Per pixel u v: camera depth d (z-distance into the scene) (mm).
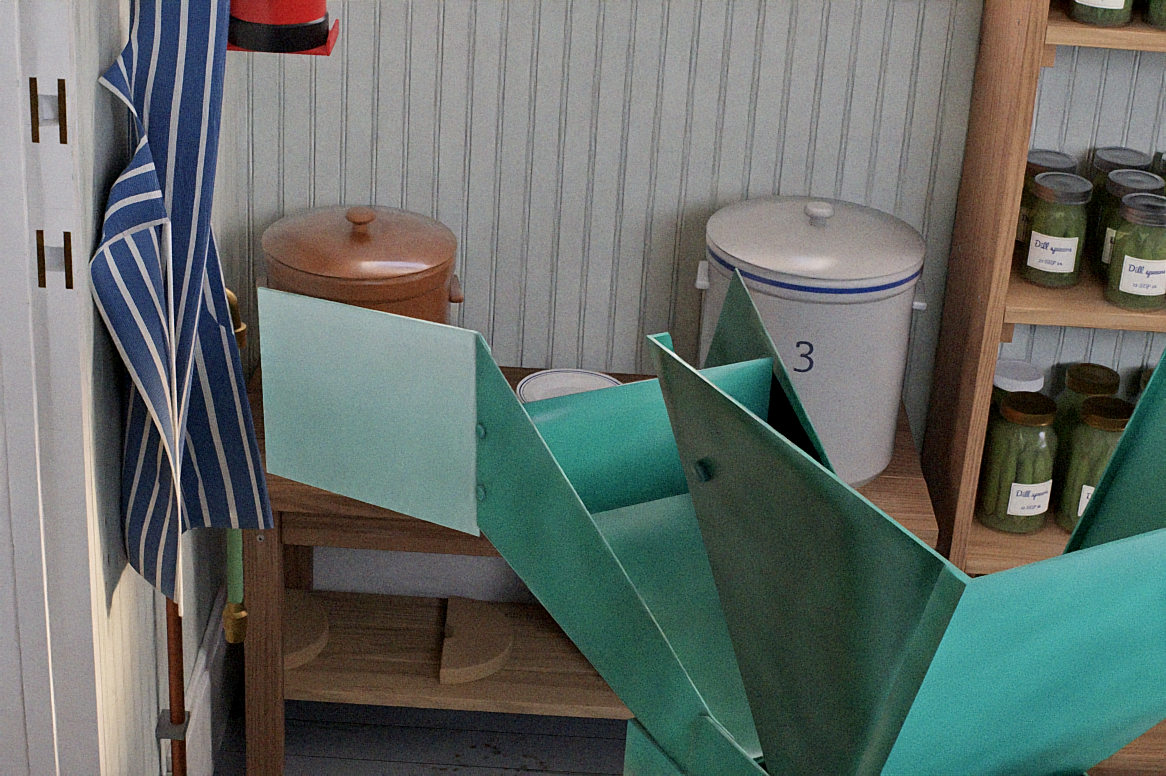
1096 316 2625
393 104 2837
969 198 2773
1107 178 2696
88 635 2112
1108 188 2687
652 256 2922
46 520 2058
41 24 1849
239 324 2280
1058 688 1068
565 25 2788
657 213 2896
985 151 2683
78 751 2172
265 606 2715
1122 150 2788
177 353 2086
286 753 2901
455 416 1470
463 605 2995
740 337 1577
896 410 2713
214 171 2013
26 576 2071
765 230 2646
